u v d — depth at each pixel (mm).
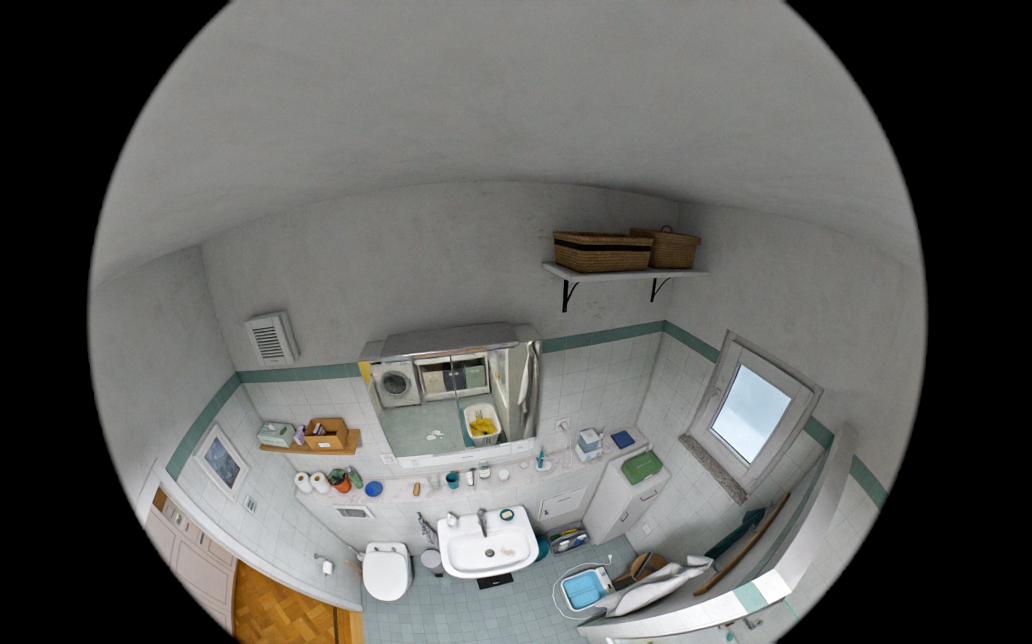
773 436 632
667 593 498
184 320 477
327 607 766
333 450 971
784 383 618
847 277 301
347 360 996
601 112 233
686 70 102
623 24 74
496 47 118
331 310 903
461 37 102
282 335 798
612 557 1497
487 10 74
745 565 234
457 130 313
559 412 1416
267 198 423
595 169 603
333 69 99
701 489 1006
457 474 1399
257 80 61
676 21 52
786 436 560
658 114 203
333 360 977
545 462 1460
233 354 802
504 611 1108
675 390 1312
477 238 958
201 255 580
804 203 284
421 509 1251
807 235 460
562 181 882
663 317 1368
